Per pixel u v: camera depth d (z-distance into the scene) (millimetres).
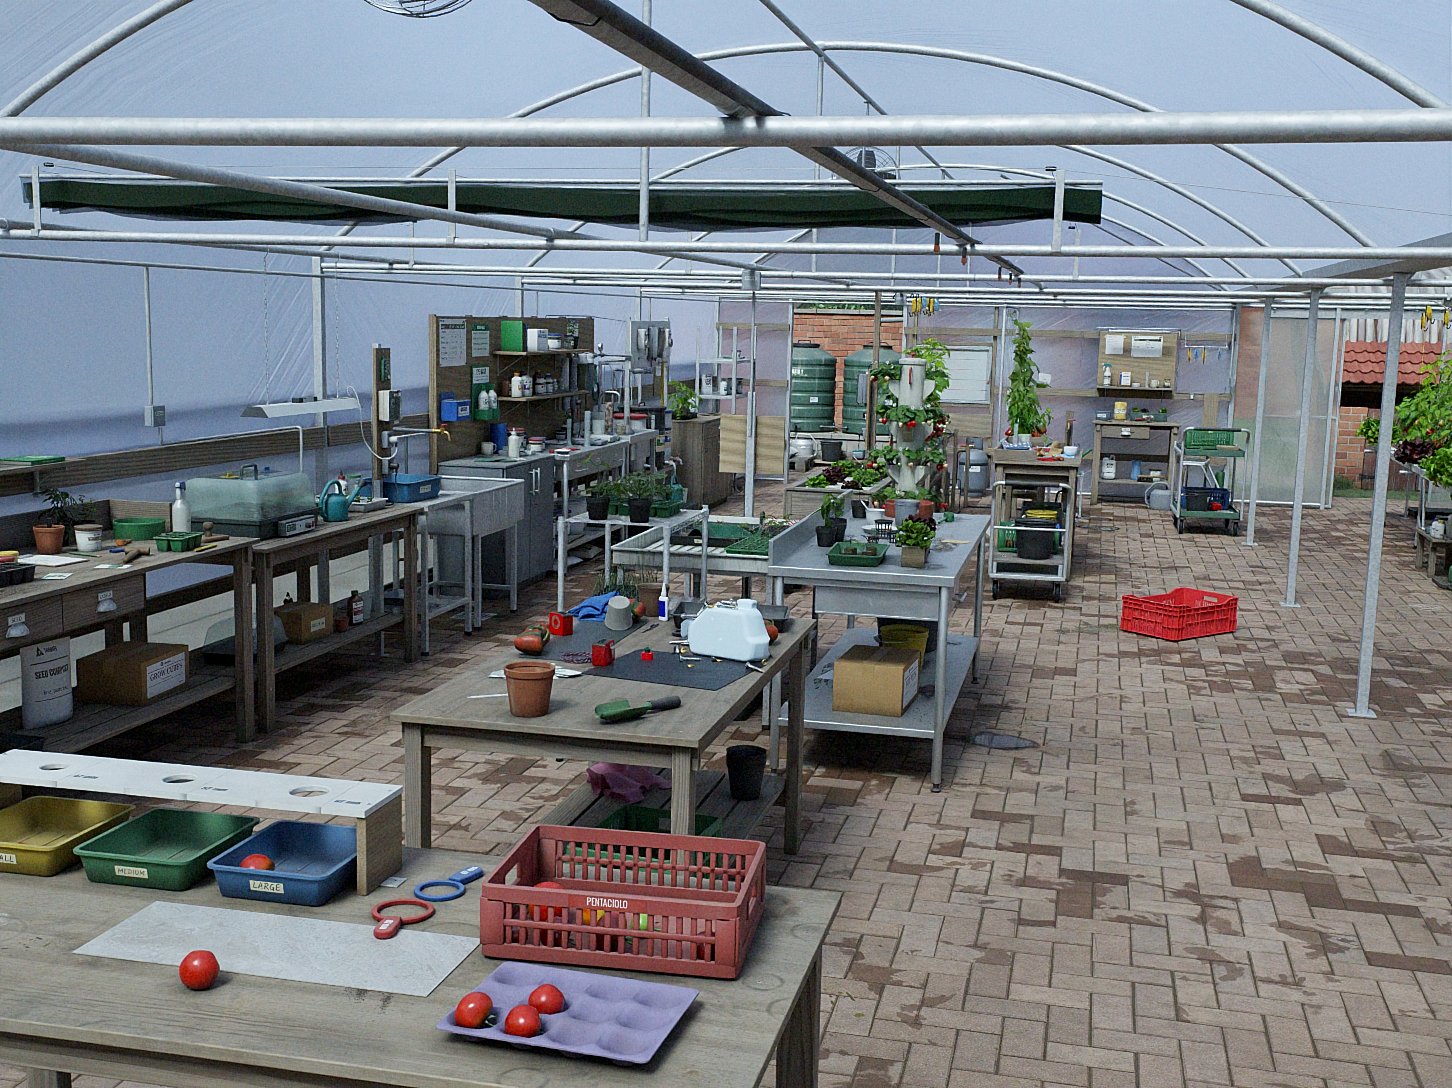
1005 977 4384
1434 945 4707
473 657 8263
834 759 6499
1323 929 4804
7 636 5051
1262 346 13014
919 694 6639
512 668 3984
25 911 2566
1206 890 5103
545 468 10461
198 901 2620
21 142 2043
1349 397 18726
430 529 8813
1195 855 5438
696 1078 2050
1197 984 4377
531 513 10240
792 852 5327
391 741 6614
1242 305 15840
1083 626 9494
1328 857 5462
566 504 10691
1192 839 5609
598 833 2654
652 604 5247
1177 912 4905
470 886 2710
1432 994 4365
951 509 14751
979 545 7810
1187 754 6711
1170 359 16019
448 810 5721
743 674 4436
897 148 10564
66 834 2930
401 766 6259
